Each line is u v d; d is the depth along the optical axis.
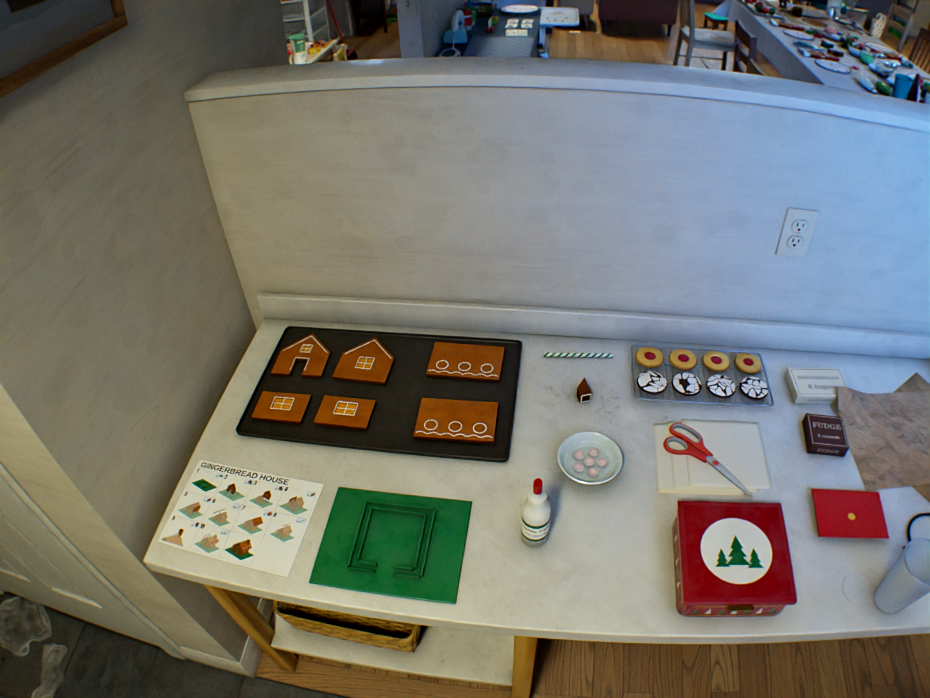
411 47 2.495
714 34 4.457
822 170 1.057
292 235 1.338
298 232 1.330
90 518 0.959
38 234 0.770
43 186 0.767
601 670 1.525
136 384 1.057
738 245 1.203
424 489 1.110
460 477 1.127
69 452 0.865
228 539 1.032
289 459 1.167
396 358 1.360
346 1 5.904
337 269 1.388
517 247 1.286
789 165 1.064
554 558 0.996
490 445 1.174
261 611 1.592
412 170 1.194
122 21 0.856
